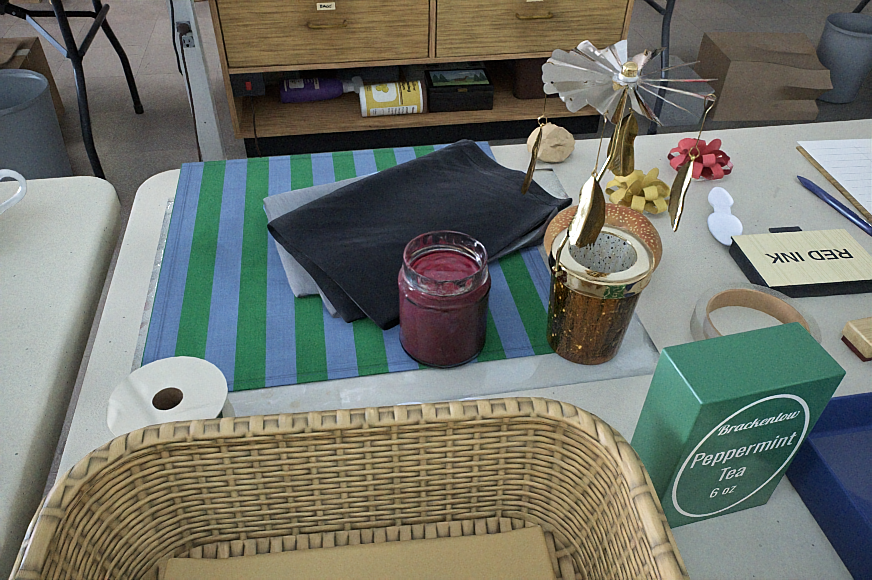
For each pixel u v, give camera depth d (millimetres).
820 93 2395
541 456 383
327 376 504
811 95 2404
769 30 3127
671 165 725
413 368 511
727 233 650
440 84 2168
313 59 1967
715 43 2401
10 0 3183
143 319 548
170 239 626
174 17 1734
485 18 1978
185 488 369
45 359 513
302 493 381
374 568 364
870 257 600
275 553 370
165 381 421
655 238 588
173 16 1667
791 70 2331
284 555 369
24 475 443
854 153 769
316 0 1863
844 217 677
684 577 295
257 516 387
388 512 397
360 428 357
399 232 598
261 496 379
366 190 636
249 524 390
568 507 387
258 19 1868
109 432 464
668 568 299
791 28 3152
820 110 2515
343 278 552
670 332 548
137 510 361
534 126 2287
